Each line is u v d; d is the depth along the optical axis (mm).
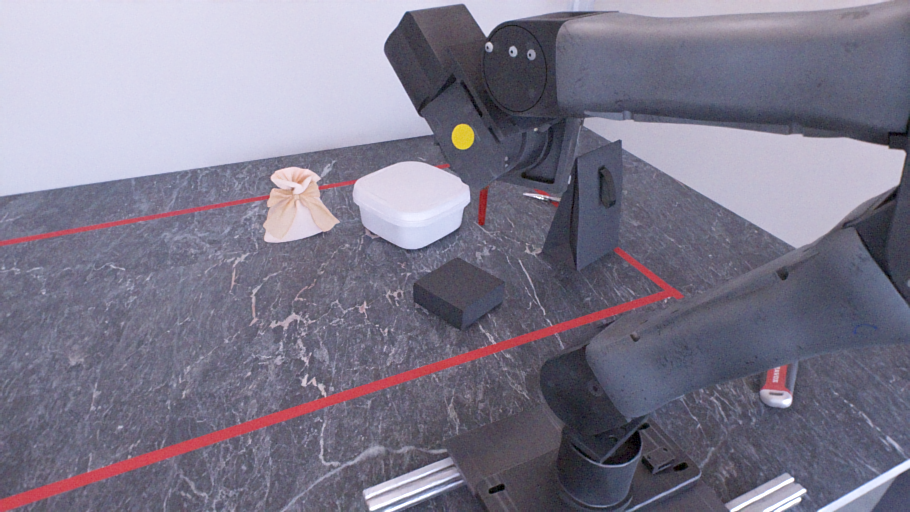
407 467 541
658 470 505
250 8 943
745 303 313
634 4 1082
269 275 780
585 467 451
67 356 642
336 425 578
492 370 650
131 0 869
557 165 518
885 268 267
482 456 523
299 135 1086
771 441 584
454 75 407
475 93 398
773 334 305
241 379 623
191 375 625
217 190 971
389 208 810
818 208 848
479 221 907
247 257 813
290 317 711
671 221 946
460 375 641
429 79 428
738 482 543
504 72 383
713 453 569
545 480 494
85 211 897
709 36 278
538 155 505
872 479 552
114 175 982
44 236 835
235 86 993
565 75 338
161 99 954
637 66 308
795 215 883
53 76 875
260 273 783
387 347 673
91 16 858
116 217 887
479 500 482
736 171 959
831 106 249
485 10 1122
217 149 1034
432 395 615
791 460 566
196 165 1032
